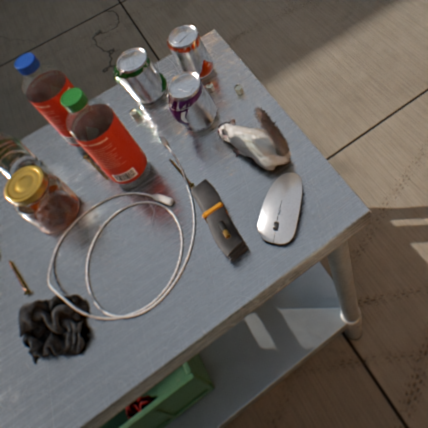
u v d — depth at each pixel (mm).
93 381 624
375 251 1482
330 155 1721
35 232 777
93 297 691
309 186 746
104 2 2525
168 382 1147
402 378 1265
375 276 1436
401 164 1652
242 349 1175
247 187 763
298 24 2172
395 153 1682
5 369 652
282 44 2110
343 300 1030
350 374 1290
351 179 1648
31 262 745
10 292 720
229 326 665
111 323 666
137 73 843
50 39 2409
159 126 872
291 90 1939
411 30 2032
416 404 1225
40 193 708
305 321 1191
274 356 1154
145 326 656
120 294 690
